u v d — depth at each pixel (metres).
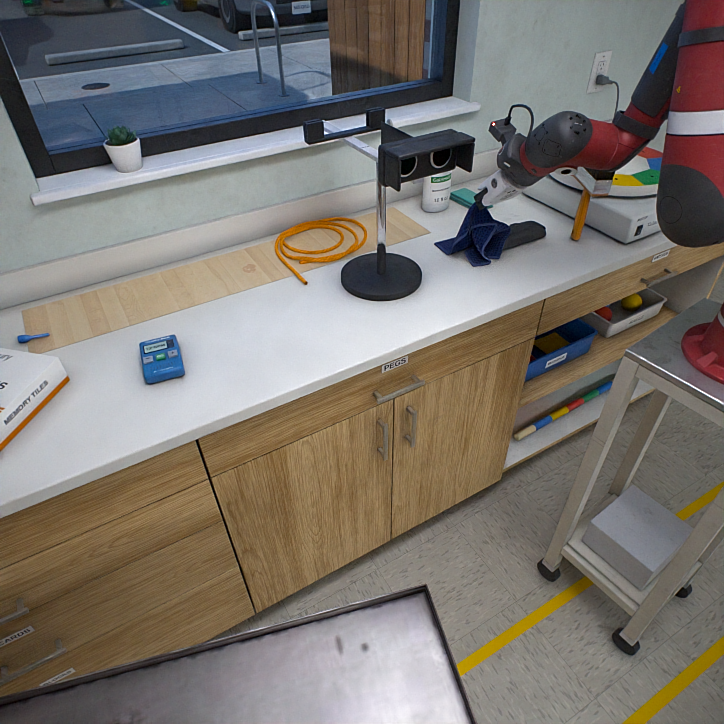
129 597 1.188
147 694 0.719
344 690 0.717
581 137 0.984
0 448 0.930
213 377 1.067
